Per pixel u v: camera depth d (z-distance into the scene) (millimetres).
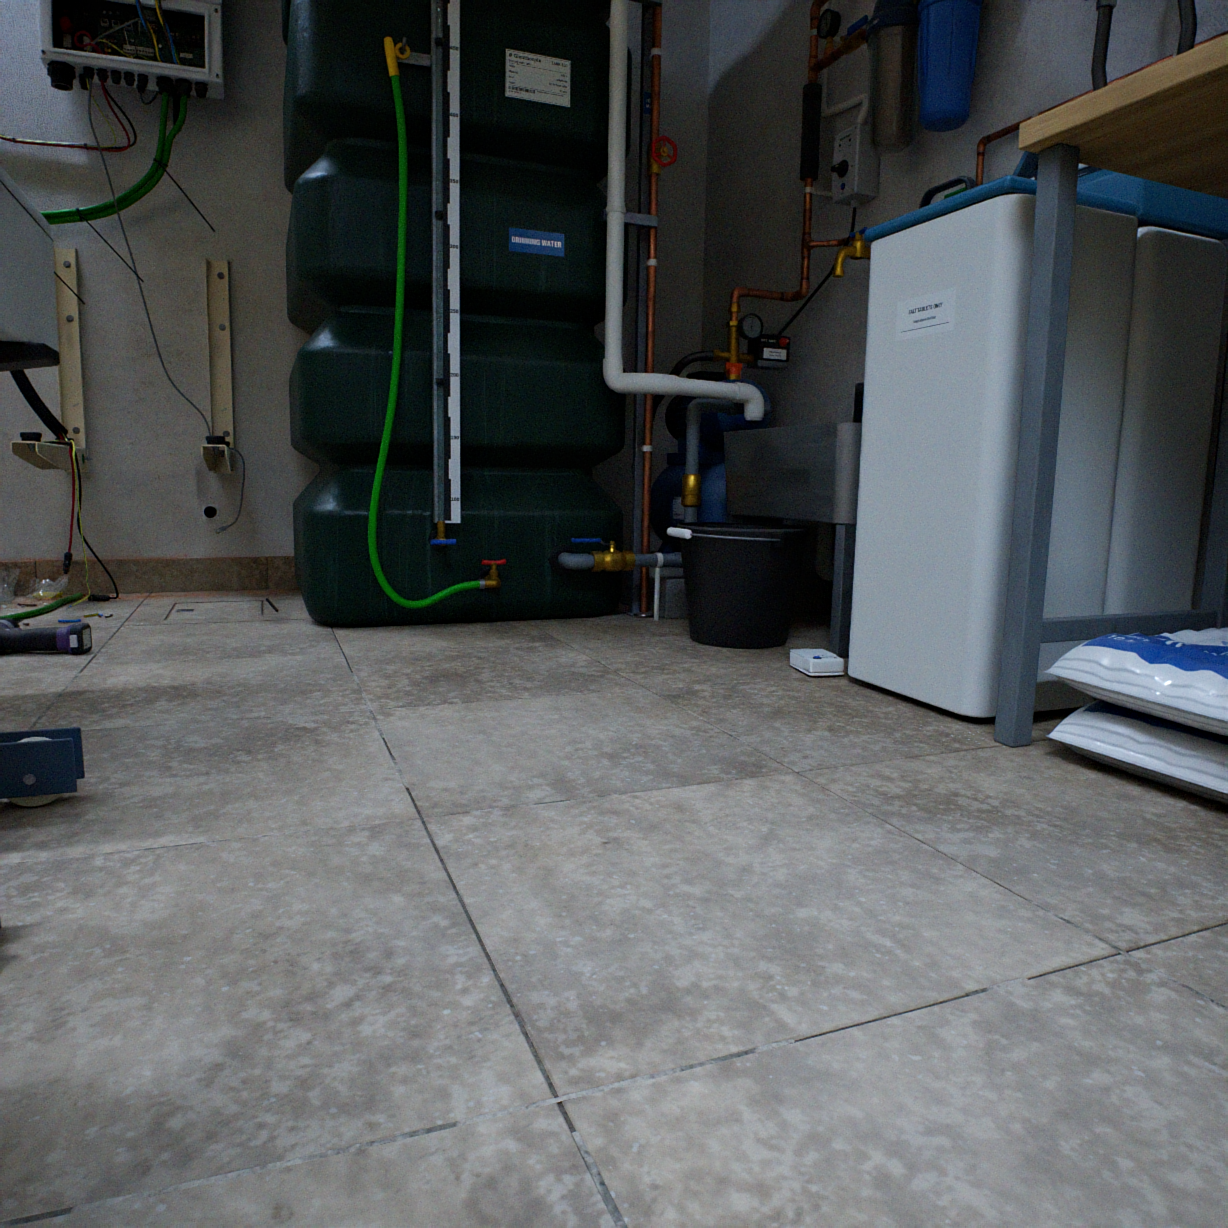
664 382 2003
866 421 1474
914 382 1361
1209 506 1435
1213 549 1312
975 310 1237
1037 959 652
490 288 1995
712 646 1877
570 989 607
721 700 1419
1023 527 1152
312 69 1808
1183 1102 496
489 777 1036
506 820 907
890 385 1414
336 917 699
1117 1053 541
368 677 1532
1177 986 616
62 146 2291
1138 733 1044
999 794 1006
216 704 1333
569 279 2051
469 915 712
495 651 1780
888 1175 443
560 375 2078
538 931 685
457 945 662
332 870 783
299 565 2225
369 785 1000
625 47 1946
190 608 2267
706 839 868
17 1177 425
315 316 2182
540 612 2158
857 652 1523
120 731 1182
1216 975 630
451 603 2064
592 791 997
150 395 2474
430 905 723
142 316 2437
